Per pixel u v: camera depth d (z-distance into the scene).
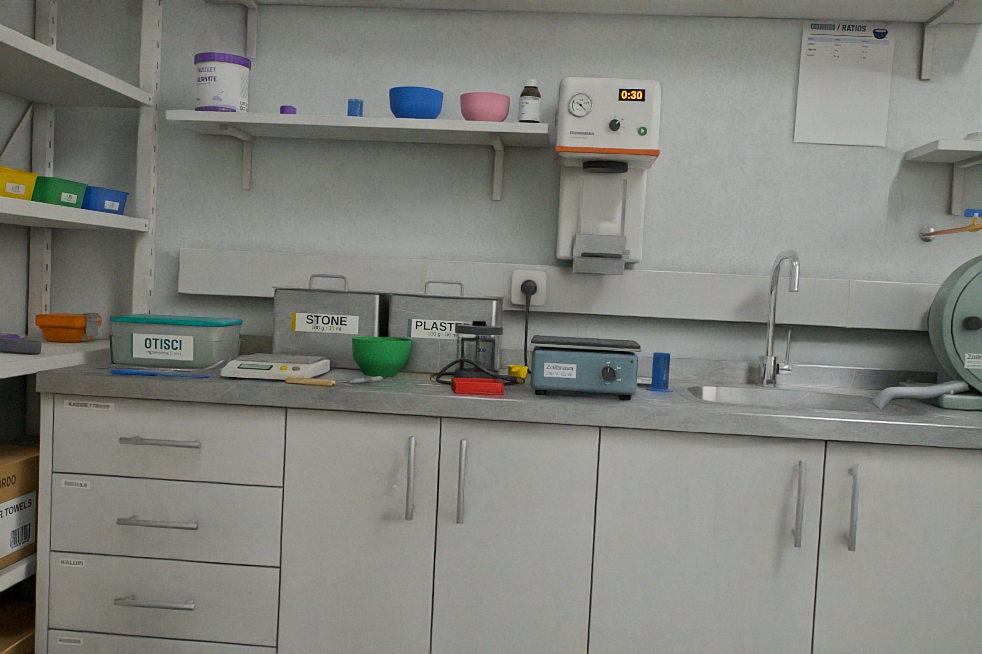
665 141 2.312
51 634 1.860
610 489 1.759
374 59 2.359
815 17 2.249
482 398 1.750
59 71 1.954
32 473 1.926
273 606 1.821
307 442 1.801
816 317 2.257
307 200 2.389
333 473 1.799
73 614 1.854
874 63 2.260
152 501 1.831
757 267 2.308
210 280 2.370
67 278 2.448
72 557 1.849
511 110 2.338
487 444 1.773
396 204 2.371
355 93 2.366
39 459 1.845
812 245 2.295
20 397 2.383
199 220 2.413
